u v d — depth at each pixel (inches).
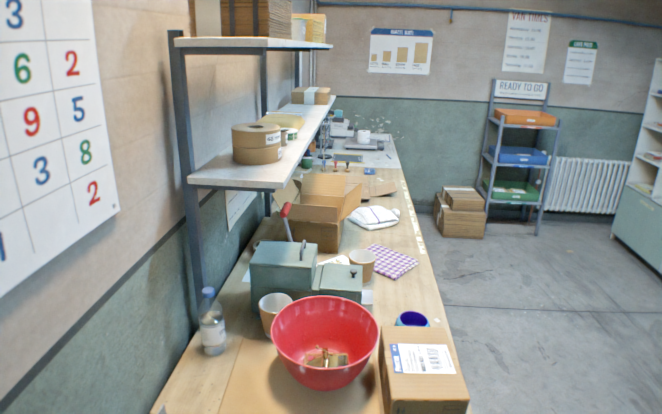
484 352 92.18
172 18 38.14
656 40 135.46
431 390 33.78
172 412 36.03
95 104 26.93
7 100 19.29
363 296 51.31
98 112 27.34
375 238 71.49
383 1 143.27
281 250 50.77
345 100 158.00
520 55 144.39
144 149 34.94
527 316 104.93
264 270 47.94
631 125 148.32
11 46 19.12
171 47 35.87
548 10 137.46
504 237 150.60
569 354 90.45
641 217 130.66
